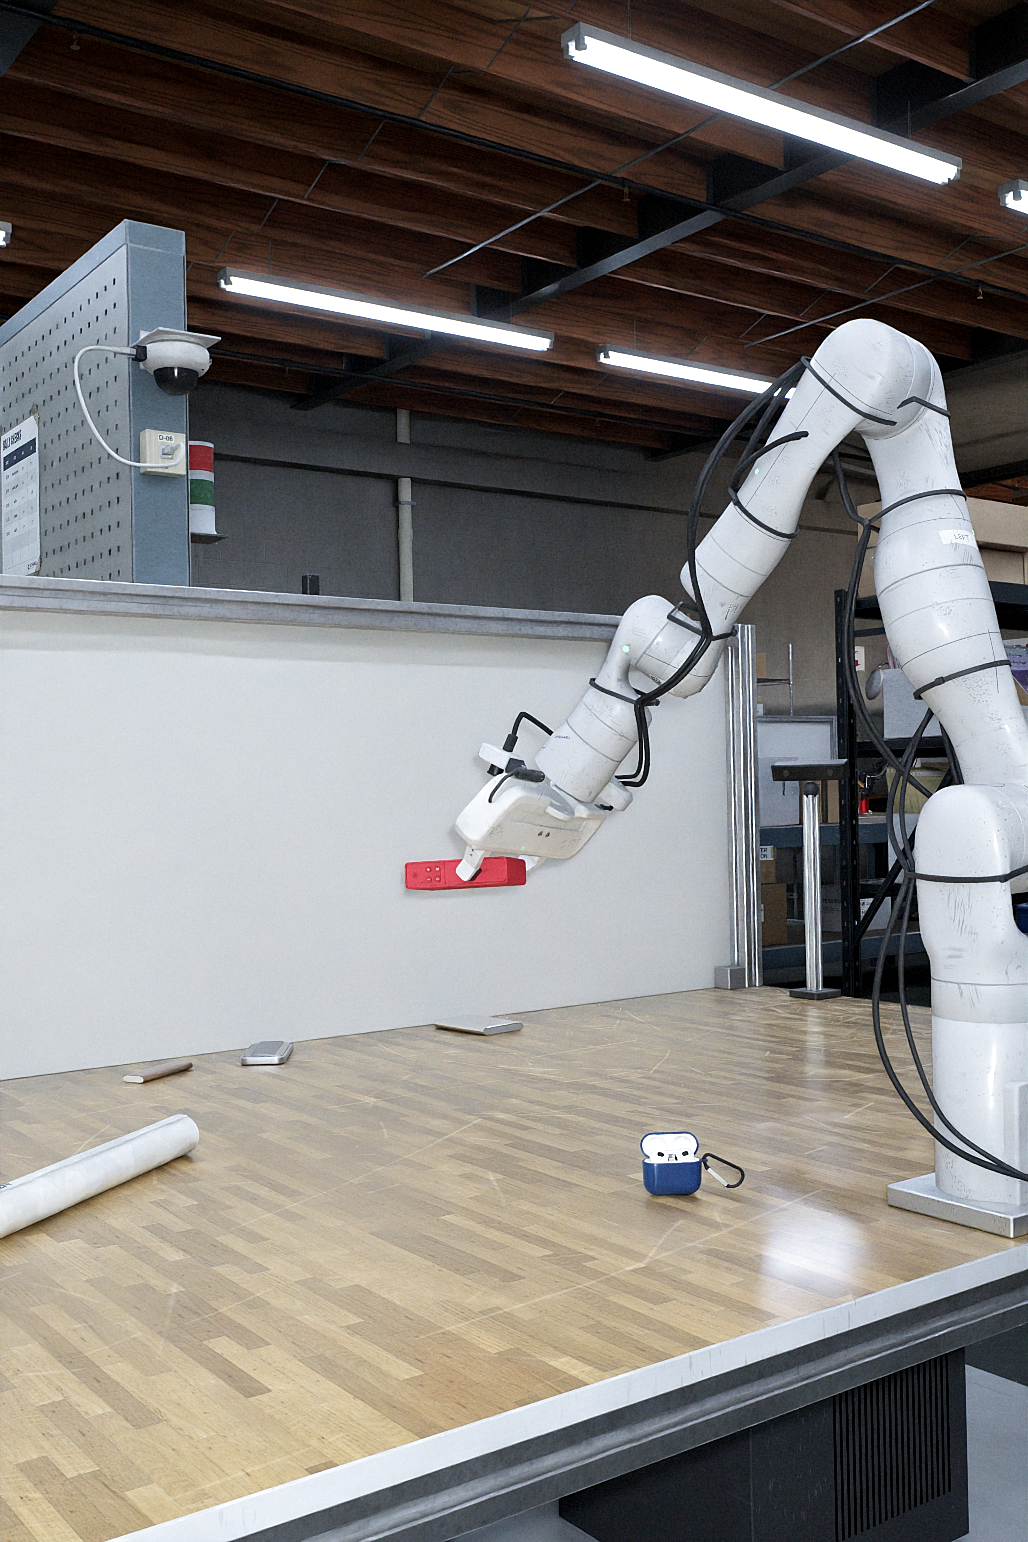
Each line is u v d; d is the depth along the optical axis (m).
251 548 12.593
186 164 8.056
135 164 8.528
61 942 1.904
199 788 2.019
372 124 8.031
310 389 12.586
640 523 15.109
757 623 16.044
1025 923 3.997
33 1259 1.137
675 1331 0.962
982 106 8.022
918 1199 1.210
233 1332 0.975
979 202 9.110
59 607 1.870
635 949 2.468
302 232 9.144
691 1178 1.274
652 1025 2.181
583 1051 1.979
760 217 8.870
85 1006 1.920
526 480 14.049
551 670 2.377
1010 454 15.958
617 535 14.930
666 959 2.508
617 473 14.699
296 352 11.836
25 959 1.876
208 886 2.024
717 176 8.620
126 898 1.955
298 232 9.128
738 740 2.573
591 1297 1.029
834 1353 1.032
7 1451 0.805
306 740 2.116
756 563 1.381
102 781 1.939
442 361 11.911
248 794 2.061
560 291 9.926
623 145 8.260
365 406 13.266
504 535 14.122
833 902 8.018
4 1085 1.823
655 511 15.221
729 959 2.594
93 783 1.932
